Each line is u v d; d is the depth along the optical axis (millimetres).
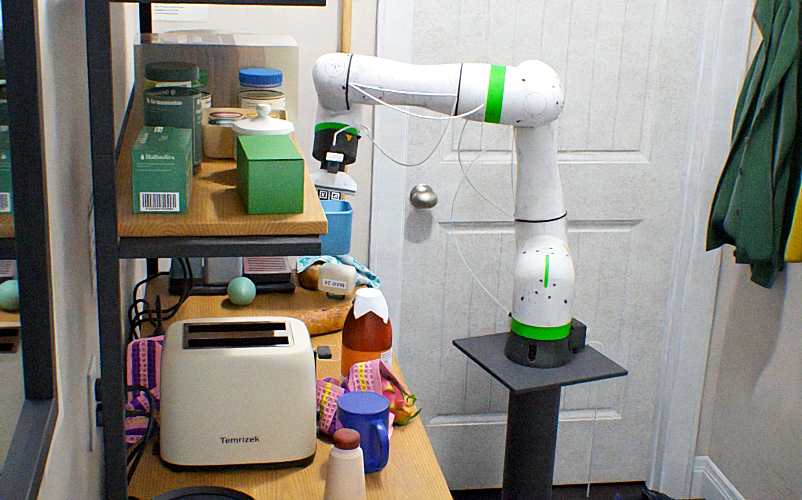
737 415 3273
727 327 3328
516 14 3054
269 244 1350
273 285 2463
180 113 1505
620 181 3241
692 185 3219
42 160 977
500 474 3475
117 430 1392
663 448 3447
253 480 1720
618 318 3381
